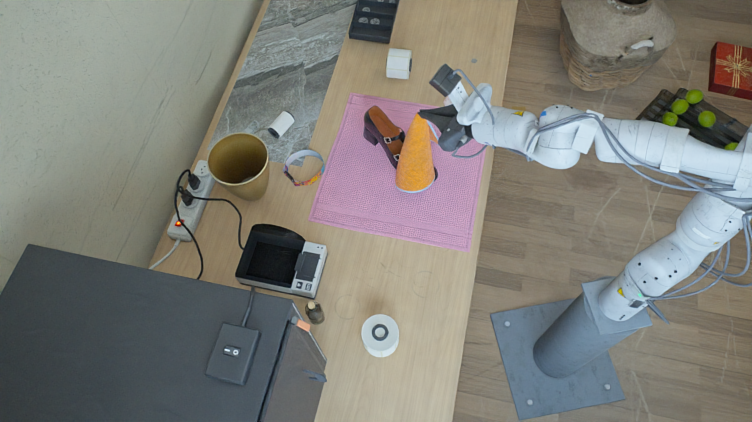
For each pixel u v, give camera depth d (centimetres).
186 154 157.9
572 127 89.6
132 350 83.2
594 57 226.3
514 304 208.4
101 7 112.0
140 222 140.8
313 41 170.5
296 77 164.3
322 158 148.3
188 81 151.5
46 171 105.4
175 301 86.4
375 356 126.6
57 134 106.5
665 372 195.8
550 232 221.1
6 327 85.3
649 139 84.5
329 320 131.2
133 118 129.7
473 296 210.2
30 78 97.5
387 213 143.2
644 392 193.0
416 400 122.6
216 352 80.7
